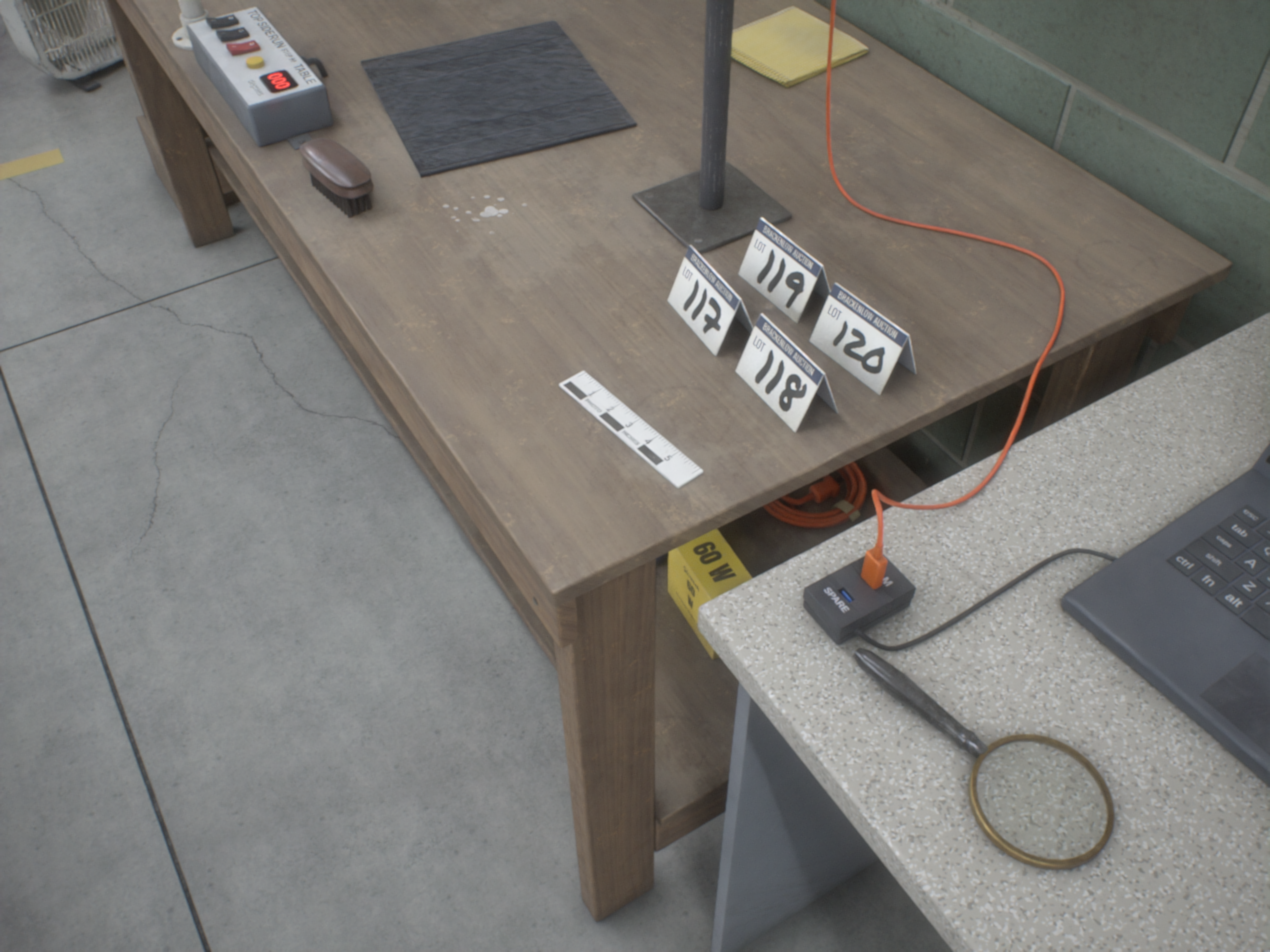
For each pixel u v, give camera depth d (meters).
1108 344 1.183
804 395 0.960
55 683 1.709
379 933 1.453
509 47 1.425
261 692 1.694
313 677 1.711
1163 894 0.714
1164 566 0.865
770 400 0.994
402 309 1.091
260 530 1.905
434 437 1.052
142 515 1.930
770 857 1.268
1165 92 1.162
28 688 1.704
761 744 1.049
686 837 1.535
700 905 1.473
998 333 1.058
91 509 1.940
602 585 0.966
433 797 1.578
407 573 1.841
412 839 1.537
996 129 1.293
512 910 1.471
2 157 2.681
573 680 1.045
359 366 1.866
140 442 2.046
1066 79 1.266
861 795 0.761
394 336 1.065
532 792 1.581
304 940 1.449
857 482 1.666
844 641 0.837
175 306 2.303
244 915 1.471
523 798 1.576
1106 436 0.981
